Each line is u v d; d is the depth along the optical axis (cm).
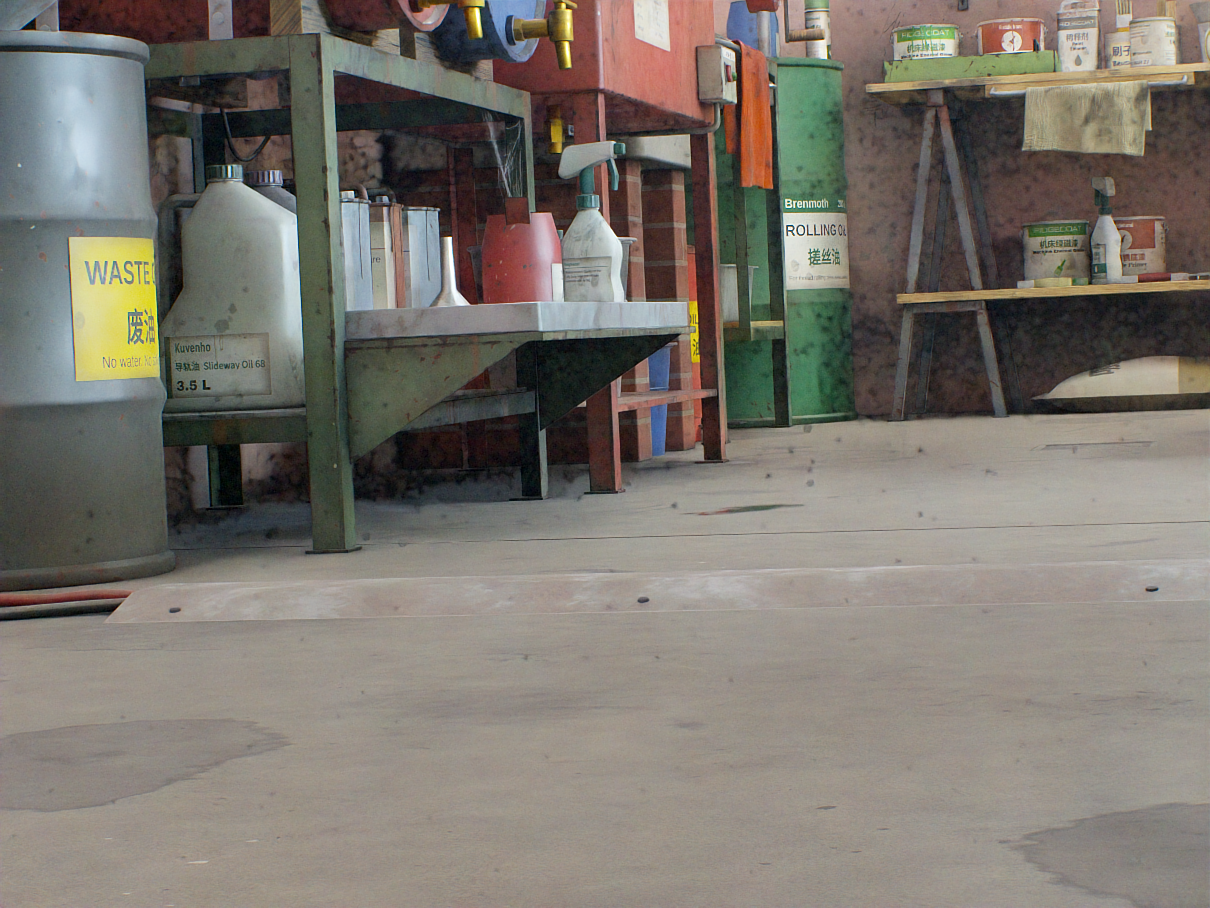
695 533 329.4
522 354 414.5
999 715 168.1
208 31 345.1
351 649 220.5
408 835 136.2
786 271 669.7
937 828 131.7
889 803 139.2
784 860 125.5
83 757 167.6
